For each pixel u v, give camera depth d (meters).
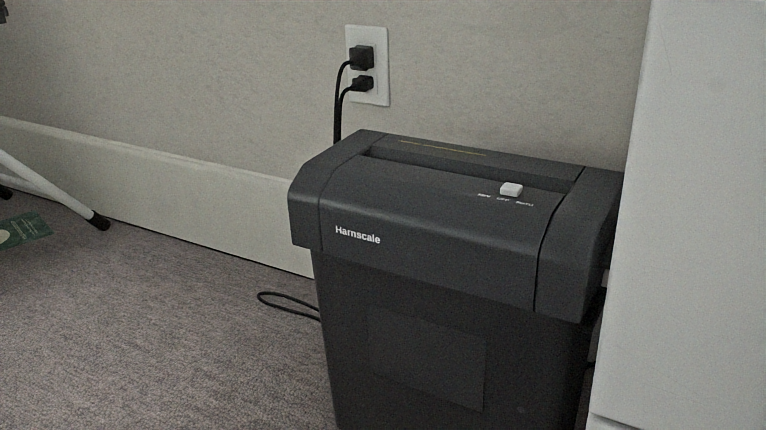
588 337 0.733
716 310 0.353
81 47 1.240
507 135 0.874
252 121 1.099
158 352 0.999
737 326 0.351
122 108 1.256
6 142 1.496
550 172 0.656
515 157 0.693
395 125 0.957
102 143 1.320
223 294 1.134
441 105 0.905
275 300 1.113
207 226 1.258
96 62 1.236
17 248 1.305
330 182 0.673
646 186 0.343
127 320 1.076
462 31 0.843
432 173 0.663
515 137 0.870
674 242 0.349
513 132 0.868
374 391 0.768
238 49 1.046
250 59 1.042
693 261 0.348
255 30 1.012
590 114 0.806
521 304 0.593
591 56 0.775
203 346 1.009
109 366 0.974
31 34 1.300
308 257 1.152
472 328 0.645
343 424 0.831
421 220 0.614
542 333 0.605
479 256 0.593
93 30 1.202
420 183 0.643
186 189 1.242
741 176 0.318
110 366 0.974
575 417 0.808
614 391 0.409
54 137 1.390
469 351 0.661
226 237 1.243
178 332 1.042
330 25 0.940
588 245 0.549
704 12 0.296
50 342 1.030
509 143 0.878
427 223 0.611
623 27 0.744
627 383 0.402
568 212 0.578
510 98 0.849
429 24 0.862
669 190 0.338
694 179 0.329
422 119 0.930
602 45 0.764
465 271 0.609
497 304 0.616
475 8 0.821
